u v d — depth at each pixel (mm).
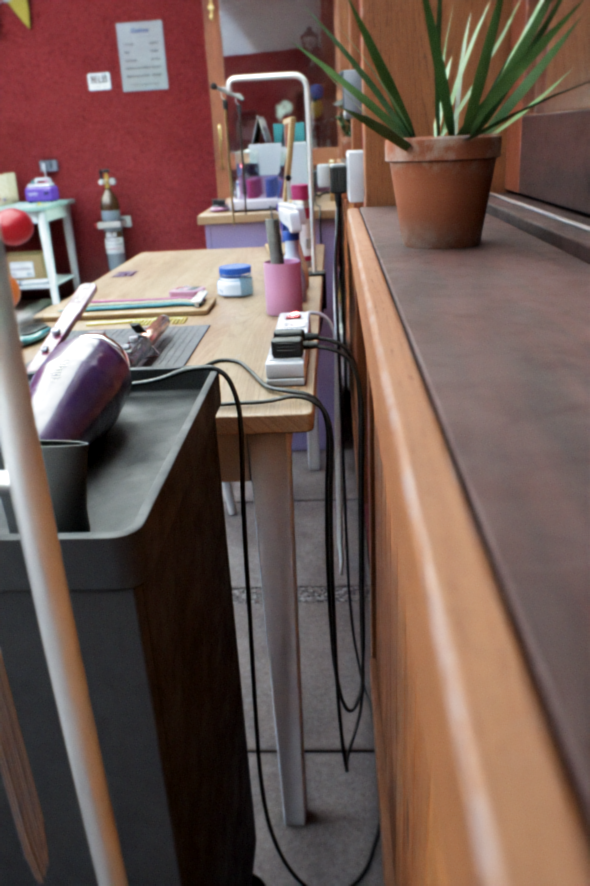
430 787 486
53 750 578
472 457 235
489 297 455
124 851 617
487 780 119
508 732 128
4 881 639
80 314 1223
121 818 602
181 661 654
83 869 628
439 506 208
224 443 1007
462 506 208
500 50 985
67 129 5524
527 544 184
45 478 320
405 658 671
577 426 254
